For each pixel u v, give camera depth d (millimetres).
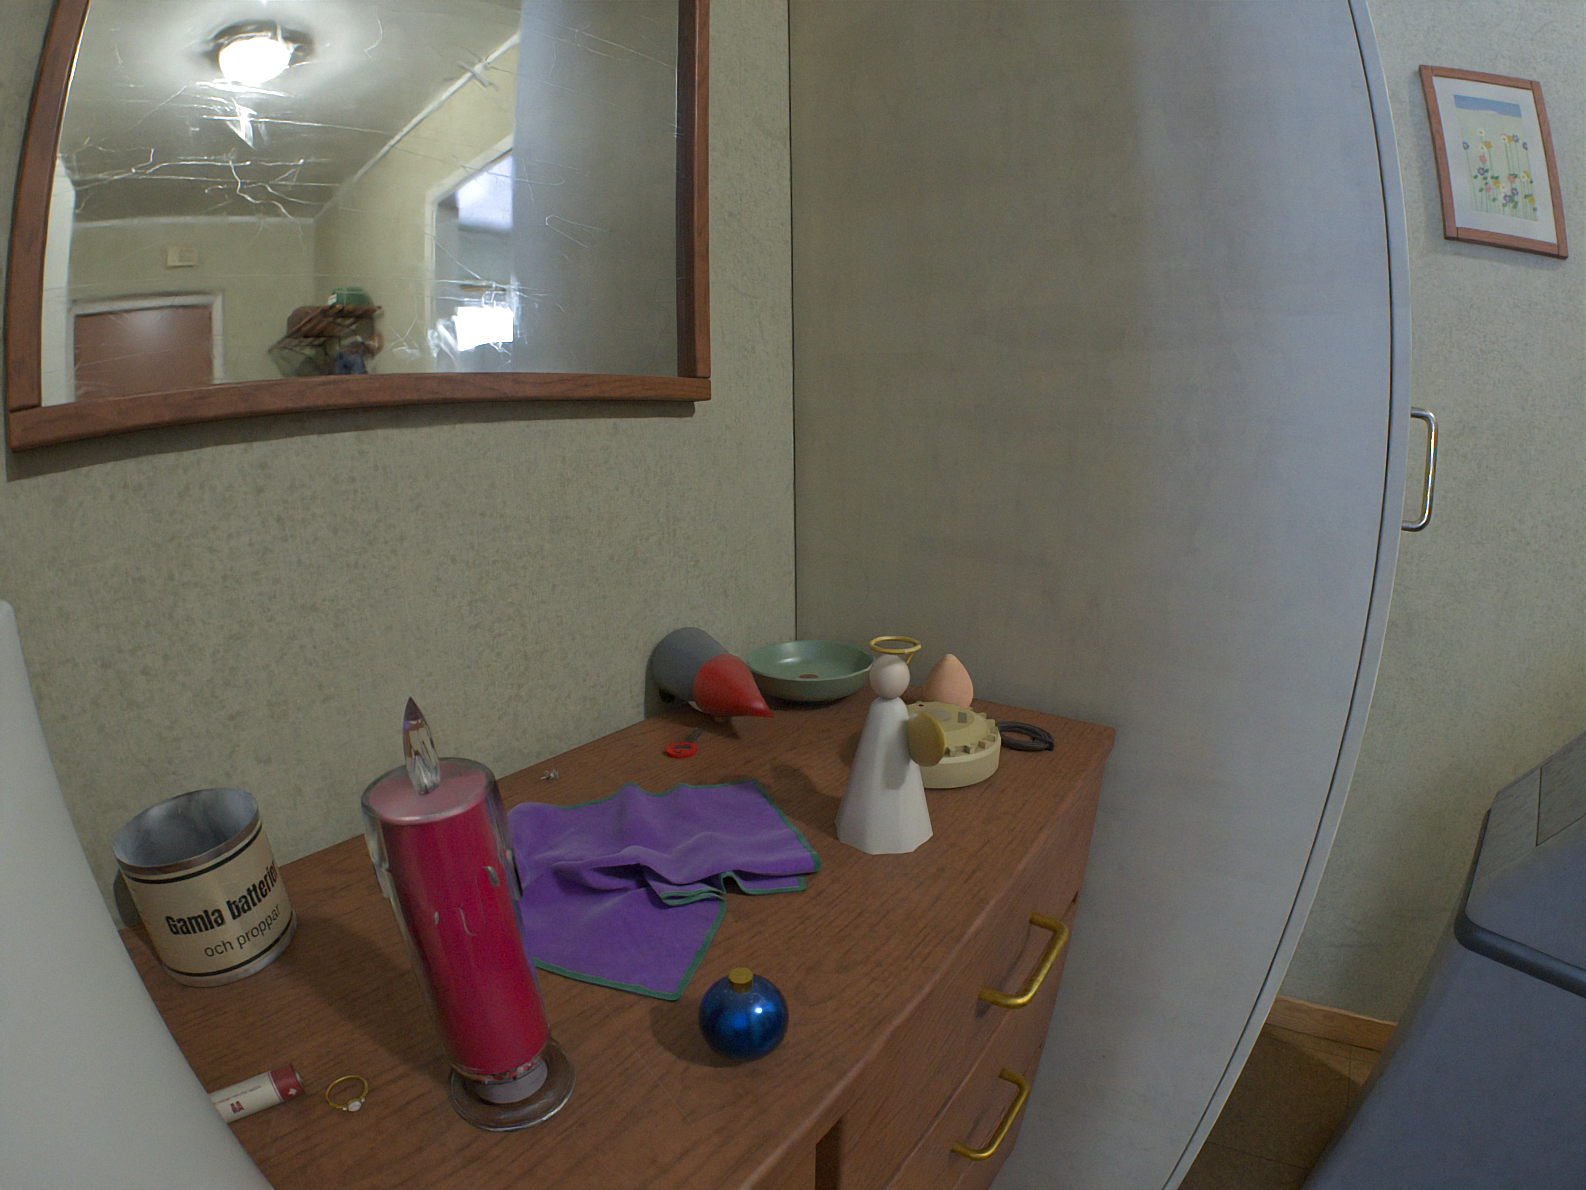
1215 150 438
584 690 595
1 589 234
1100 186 506
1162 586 567
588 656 593
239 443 341
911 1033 314
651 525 626
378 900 359
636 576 622
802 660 736
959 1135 465
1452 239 662
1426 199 672
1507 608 747
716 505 689
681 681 614
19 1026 69
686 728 613
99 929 105
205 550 335
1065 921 601
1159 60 436
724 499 696
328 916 339
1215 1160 836
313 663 403
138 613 306
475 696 509
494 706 524
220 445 331
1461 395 730
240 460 343
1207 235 466
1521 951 426
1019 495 629
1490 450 719
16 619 244
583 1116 234
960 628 698
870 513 731
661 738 593
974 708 648
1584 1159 306
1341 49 338
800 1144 232
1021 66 508
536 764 541
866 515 734
